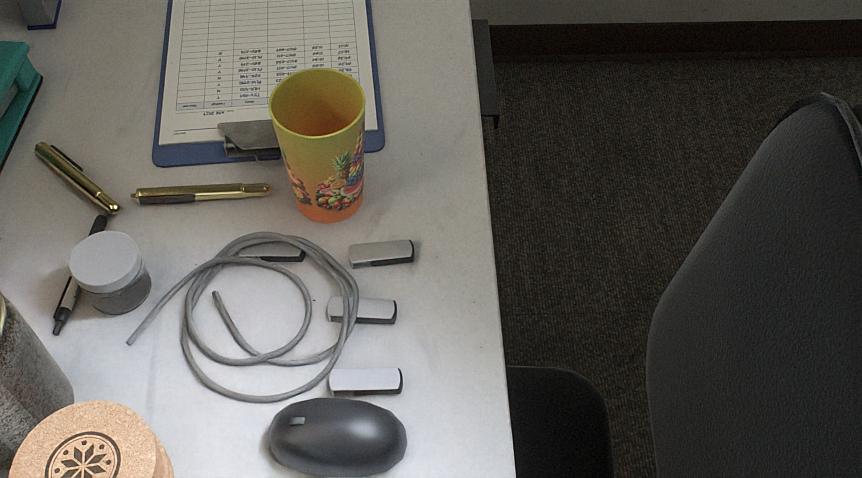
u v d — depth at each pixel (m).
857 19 1.924
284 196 0.806
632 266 1.655
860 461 0.471
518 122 1.869
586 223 1.713
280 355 0.710
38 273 0.754
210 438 0.668
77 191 0.807
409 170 0.826
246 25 0.933
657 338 0.803
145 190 0.791
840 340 0.505
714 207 1.739
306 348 0.714
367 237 0.780
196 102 0.867
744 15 1.904
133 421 0.612
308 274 0.756
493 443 0.668
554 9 1.872
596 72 1.961
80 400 0.685
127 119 0.861
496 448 0.665
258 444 0.666
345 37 0.924
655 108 1.897
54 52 0.916
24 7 0.911
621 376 1.520
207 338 0.719
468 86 0.892
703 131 1.859
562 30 1.916
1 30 0.935
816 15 1.911
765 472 0.560
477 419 0.679
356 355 0.711
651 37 1.941
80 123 0.857
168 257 0.765
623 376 1.520
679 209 1.736
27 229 0.782
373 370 0.690
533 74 1.955
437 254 0.770
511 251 1.672
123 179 0.816
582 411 0.990
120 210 0.779
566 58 1.977
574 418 0.981
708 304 0.680
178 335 0.720
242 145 0.814
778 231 0.585
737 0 1.868
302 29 0.931
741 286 0.622
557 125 1.865
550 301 1.608
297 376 0.699
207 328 0.724
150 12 0.954
